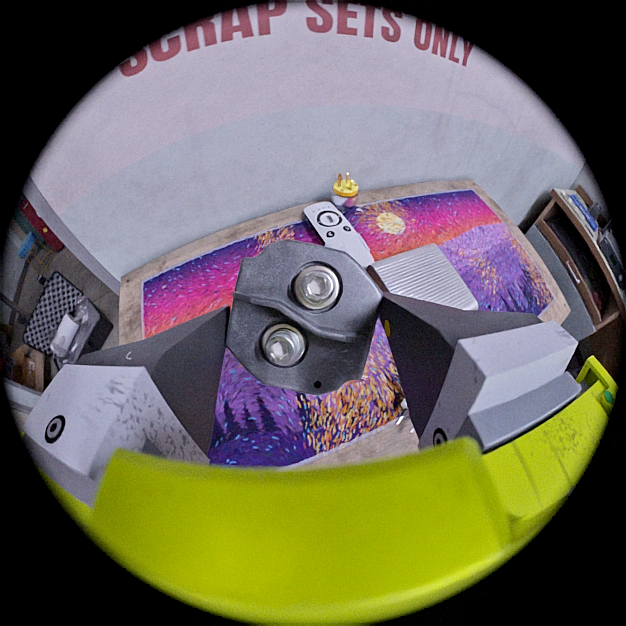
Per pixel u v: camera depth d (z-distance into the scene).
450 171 0.392
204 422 0.064
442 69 0.172
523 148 0.345
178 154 0.208
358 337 0.081
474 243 0.329
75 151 0.119
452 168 0.385
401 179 0.383
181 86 0.135
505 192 0.522
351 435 0.221
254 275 0.088
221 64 0.131
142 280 0.305
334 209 0.323
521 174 0.451
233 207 0.318
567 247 0.580
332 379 0.091
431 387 0.053
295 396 0.239
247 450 0.215
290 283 0.088
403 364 0.074
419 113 0.253
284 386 0.091
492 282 0.298
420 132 0.289
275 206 0.349
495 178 0.447
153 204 0.248
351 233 0.302
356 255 0.288
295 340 0.085
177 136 0.187
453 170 0.391
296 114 0.222
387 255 0.314
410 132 0.287
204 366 0.072
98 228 0.223
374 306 0.089
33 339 0.678
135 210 0.240
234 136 0.221
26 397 0.464
